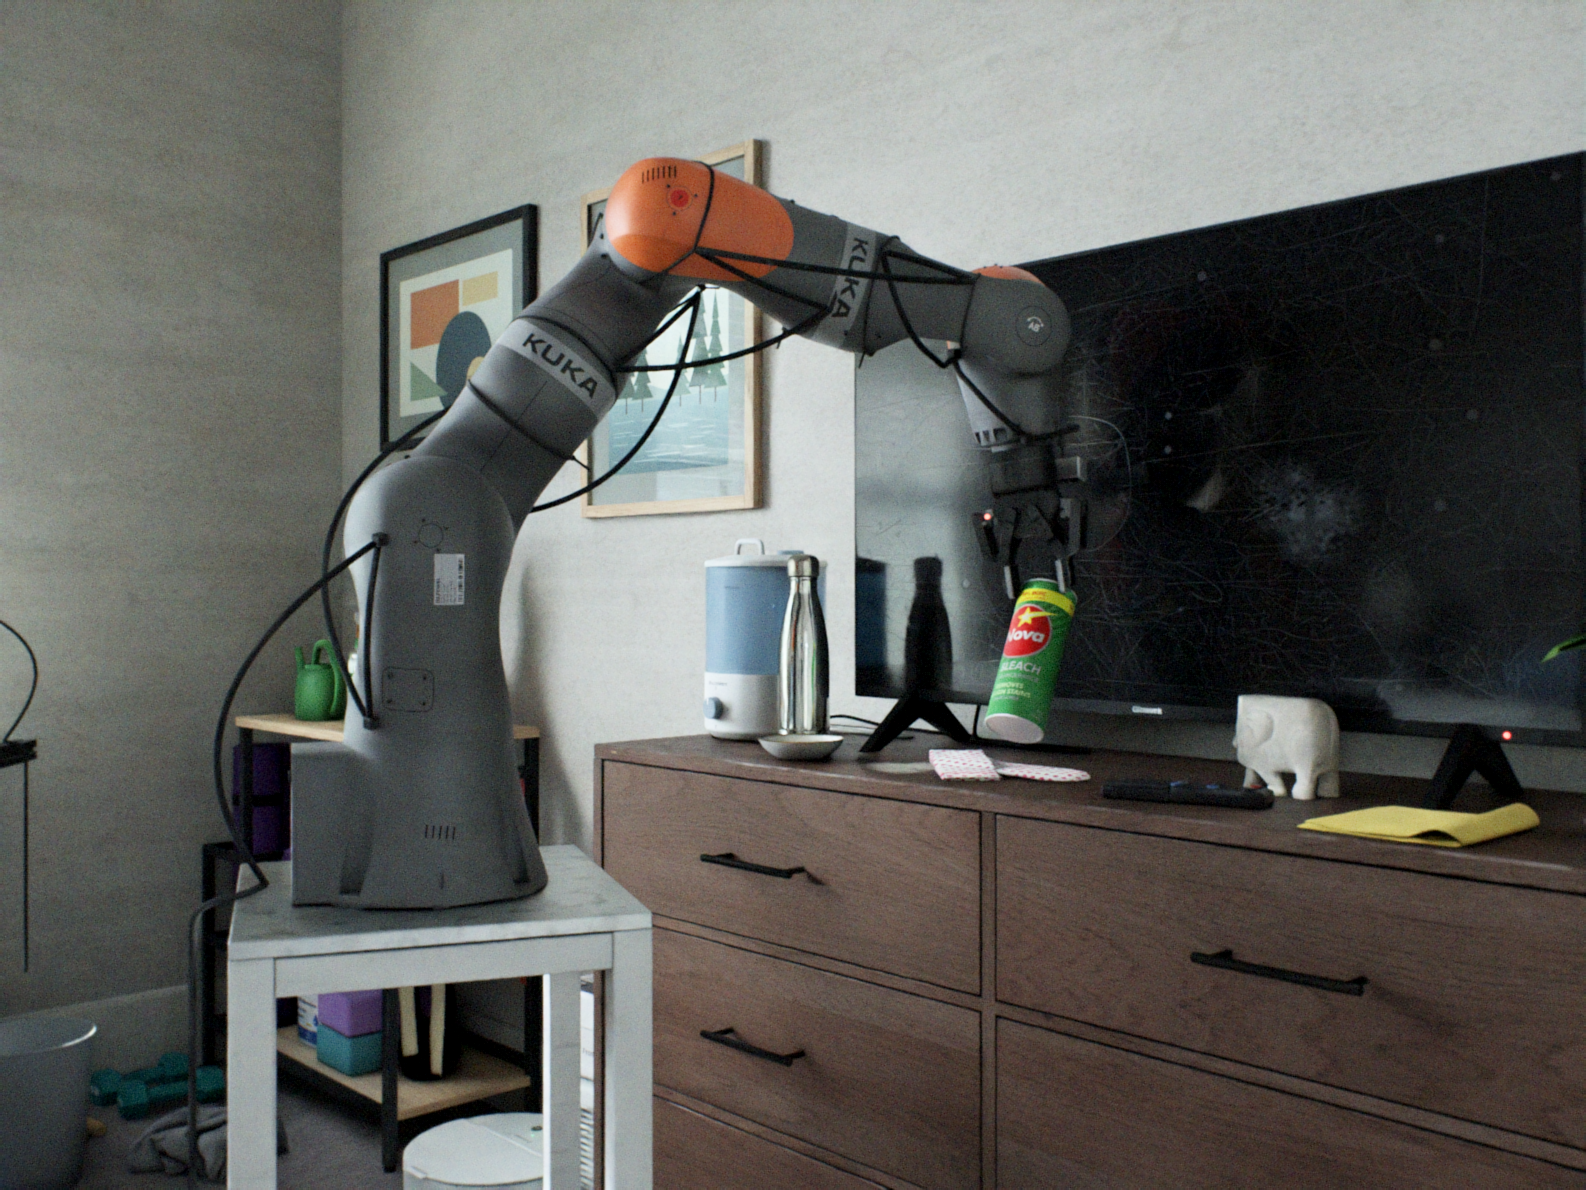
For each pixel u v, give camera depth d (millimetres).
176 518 3344
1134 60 1975
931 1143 1609
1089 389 1799
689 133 2652
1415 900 1225
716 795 1871
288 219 3526
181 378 3353
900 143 2281
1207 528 1682
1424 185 1504
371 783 1464
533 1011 2949
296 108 3541
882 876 1663
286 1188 2667
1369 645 1544
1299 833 1298
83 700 3206
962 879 1578
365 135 3534
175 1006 3325
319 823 1462
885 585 2044
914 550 2005
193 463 3370
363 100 3542
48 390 3160
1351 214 1559
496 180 3115
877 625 2055
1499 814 1281
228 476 3425
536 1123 2743
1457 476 1479
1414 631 1510
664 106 2704
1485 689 1459
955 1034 1585
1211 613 1678
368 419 3520
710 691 2085
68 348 3188
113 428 3251
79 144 3205
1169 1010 1394
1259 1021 1327
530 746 2947
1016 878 1526
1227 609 1664
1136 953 1421
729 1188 1851
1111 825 1438
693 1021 1903
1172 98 1933
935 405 1979
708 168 1527
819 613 1966
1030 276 1666
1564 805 1458
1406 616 1516
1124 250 1764
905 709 1985
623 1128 1410
